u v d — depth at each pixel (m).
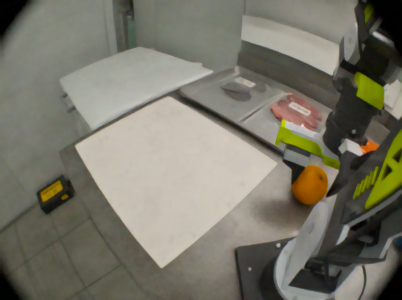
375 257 0.103
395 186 0.060
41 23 0.698
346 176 0.175
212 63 0.889
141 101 0.631
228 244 0.300
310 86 0.585
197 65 0.822
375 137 0.468
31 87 0.878
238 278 0.261
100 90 0.694
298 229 0.311
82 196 0.354
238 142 0.457
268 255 0.269
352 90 0.183
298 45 0.522
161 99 0.584
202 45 0.868
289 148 0.287
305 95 0.585
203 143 0.454
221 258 0.284
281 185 0.377
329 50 0.452
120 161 0.417
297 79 0.609
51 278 0.873
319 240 0.147
